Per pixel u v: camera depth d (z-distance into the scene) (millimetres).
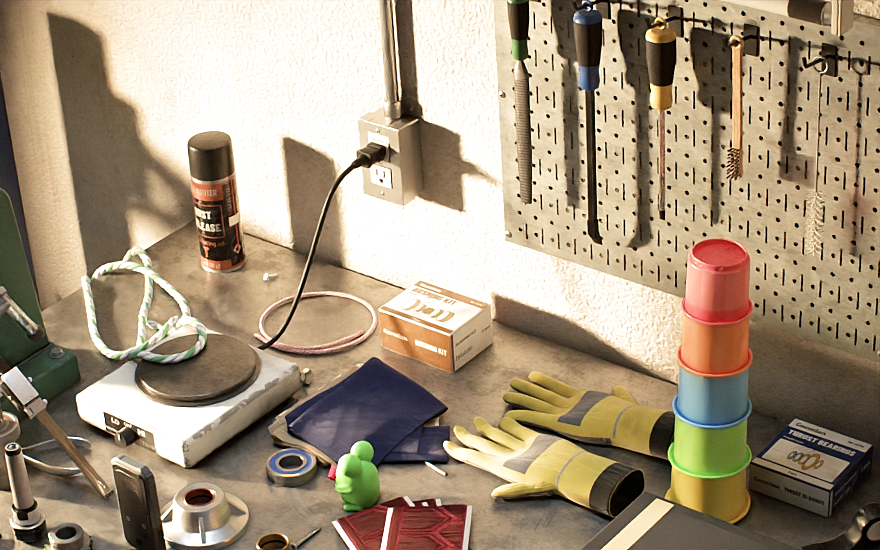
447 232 2783
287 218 2982
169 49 2982
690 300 2241
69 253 3378
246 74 2899
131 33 3021
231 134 2978
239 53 2889
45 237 3403
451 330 2659
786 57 2278
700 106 2388
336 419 2548
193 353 2633
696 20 2335
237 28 2868
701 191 2445
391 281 2900
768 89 2314
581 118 2514
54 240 3390
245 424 2575
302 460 2509
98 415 2583
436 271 2831
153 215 3184
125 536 2391
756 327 2509
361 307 2839
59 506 2474
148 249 3020
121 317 2855
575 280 2671
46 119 3254
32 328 2613
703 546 2245
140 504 2335
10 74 3263
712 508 2348
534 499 2432
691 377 2279
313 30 2773
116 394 2594
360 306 2842
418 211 2801
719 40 2327
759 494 2410
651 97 2374
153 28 2984
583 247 2609
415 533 2363
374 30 2699
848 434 2489
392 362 2713
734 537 2255
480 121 2652
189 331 2716
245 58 2885
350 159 2841
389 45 2666
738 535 2257
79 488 2505
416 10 2635
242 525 2406
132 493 2336
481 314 2697
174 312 2858
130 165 3165
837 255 2356
